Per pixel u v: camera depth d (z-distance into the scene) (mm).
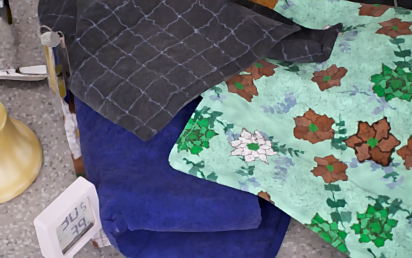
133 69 825
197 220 757
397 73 828
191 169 780
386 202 779
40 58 903
